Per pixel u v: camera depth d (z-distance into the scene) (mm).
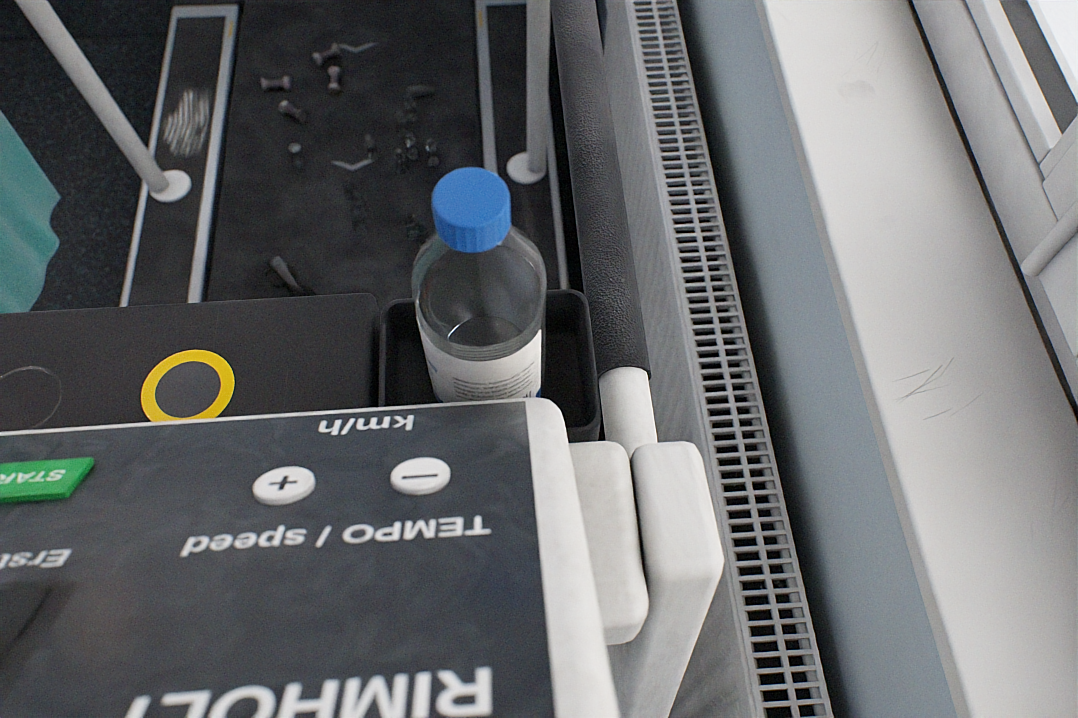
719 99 1146
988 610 600
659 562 435
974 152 791
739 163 1070
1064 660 585
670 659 529
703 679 1013
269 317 553
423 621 306
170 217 1675
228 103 1838
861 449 753
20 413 521
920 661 671
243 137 1783
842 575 817
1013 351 697
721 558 439
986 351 697
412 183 1728
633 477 471
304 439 429
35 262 1171
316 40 1919
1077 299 630
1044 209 696
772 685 790
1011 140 735
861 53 858
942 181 781
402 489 381
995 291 725
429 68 1880
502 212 388
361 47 1908
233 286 1609
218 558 344
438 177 1735
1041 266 663
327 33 1929
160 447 428
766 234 980
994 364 692
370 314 556
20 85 2105
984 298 721
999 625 595
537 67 1449
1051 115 712
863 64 851
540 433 425
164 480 400
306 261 1637
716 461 893
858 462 762
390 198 1709
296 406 523
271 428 441
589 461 463
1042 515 633
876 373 688
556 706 269
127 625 311
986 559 617
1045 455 655
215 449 424
